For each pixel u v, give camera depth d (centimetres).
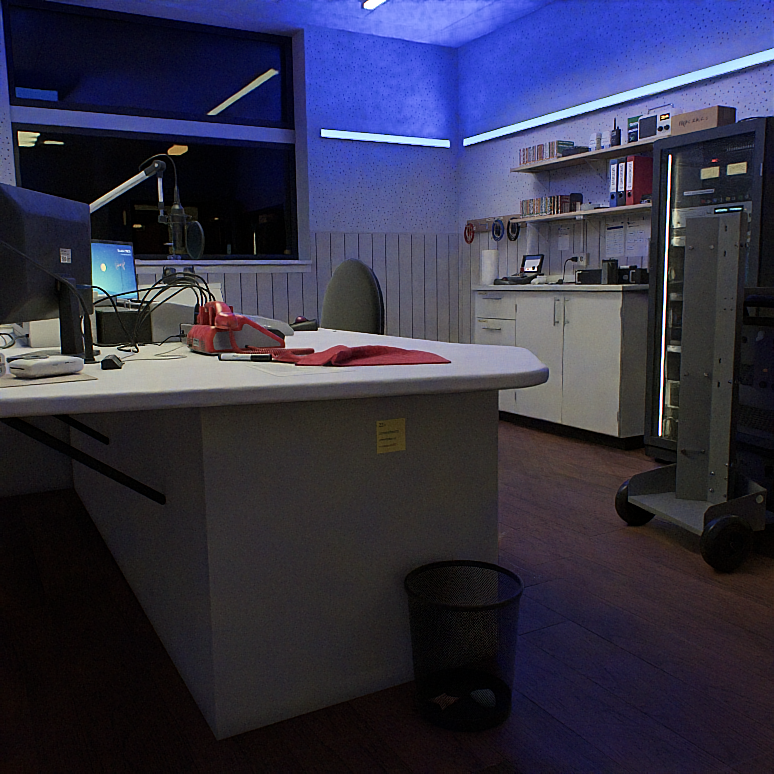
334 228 560.3
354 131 558.3
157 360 184.2
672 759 149.7
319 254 556.7
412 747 154.9
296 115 554.6
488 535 186.7
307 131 541.6
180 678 183.4
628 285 398.4
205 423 149.0
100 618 217.1
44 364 149.9
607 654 191.8
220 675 156.7
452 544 181.7
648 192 432.8
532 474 368.6
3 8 461.9
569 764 148.7
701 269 267.6
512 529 288.3
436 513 178.3
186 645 176.0
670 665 185.9
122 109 500.9
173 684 180.7
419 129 584.2
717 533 239.5
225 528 153.5
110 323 232.6
